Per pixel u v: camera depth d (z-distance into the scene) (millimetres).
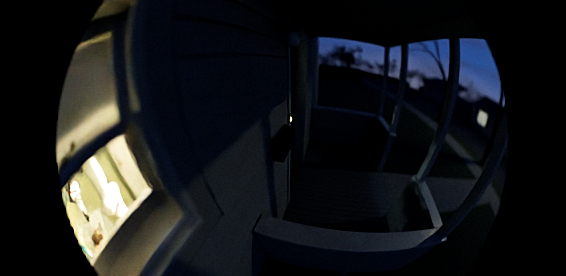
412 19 674
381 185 2030
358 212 1668
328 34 2188
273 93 893
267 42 673
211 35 320
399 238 610
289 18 898
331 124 3095
